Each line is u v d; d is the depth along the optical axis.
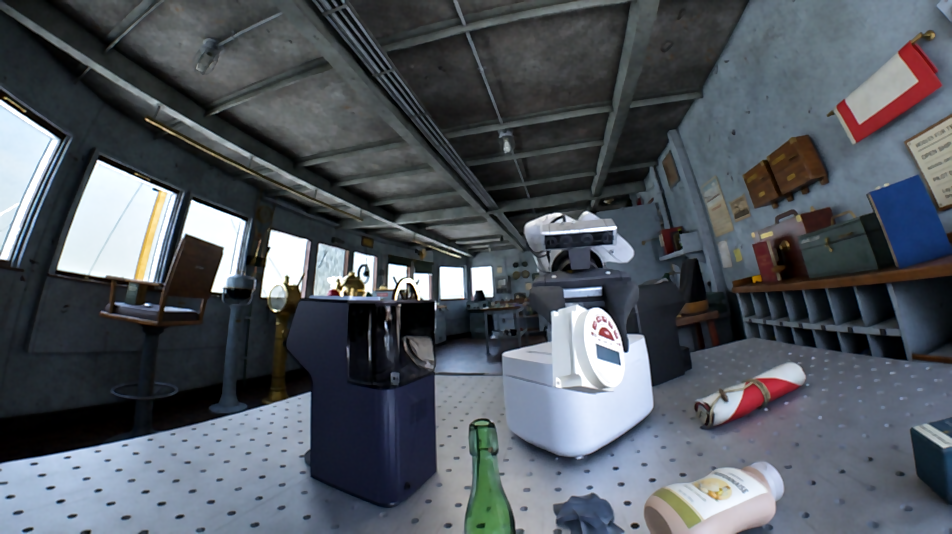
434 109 2.112
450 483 0.371
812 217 0.963
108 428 0.976
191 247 1.501
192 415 1.523
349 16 1.209
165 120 1.813
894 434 0.198
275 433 0.479
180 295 1.394
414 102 1.836
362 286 4.063
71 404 0.892
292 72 1.602
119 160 1.558
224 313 2.361
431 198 3.665
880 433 0.214
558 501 0.310
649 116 2.384
